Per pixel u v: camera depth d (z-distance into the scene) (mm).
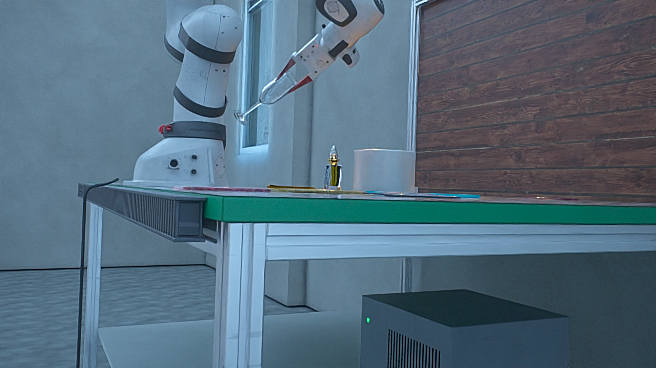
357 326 2080
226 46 1192
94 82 4771
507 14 2021
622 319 1644
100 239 1901
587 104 1713
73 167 4706
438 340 1069
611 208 750
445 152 2300
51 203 4637
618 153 1616
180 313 3257
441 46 2347
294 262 3519
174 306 3435
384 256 608
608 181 1641
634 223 771
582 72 1733
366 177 1393
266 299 3739
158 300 3592
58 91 4652
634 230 786
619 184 1610
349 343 1849
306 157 3548
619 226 772
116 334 1861
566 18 1793
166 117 5033
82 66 4729
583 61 1731
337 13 1482
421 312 1155
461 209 640
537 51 1892
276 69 3796
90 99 4758
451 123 2273
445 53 2322
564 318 1164
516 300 2003
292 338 1885
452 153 2261
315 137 3504
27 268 4566
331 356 1700
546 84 1854
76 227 4721
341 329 2027
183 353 1679
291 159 3519
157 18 4991
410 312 1153
